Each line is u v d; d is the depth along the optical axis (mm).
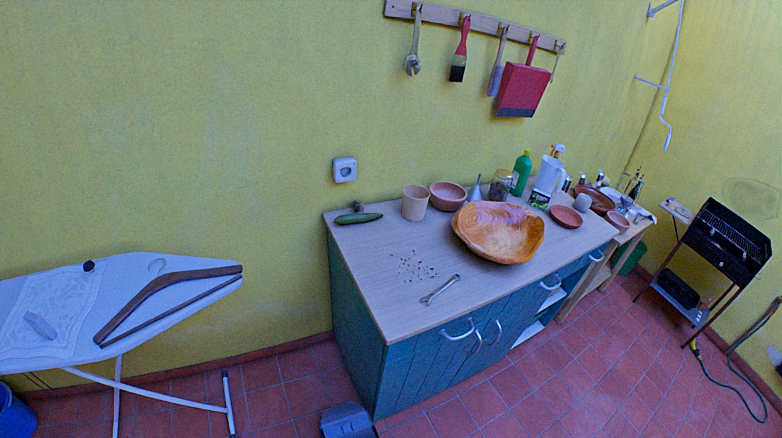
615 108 1483
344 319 1113
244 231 931
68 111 481
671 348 1438
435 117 993
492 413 1210
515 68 913
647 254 1989
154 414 1011
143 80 547
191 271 686
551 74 997
